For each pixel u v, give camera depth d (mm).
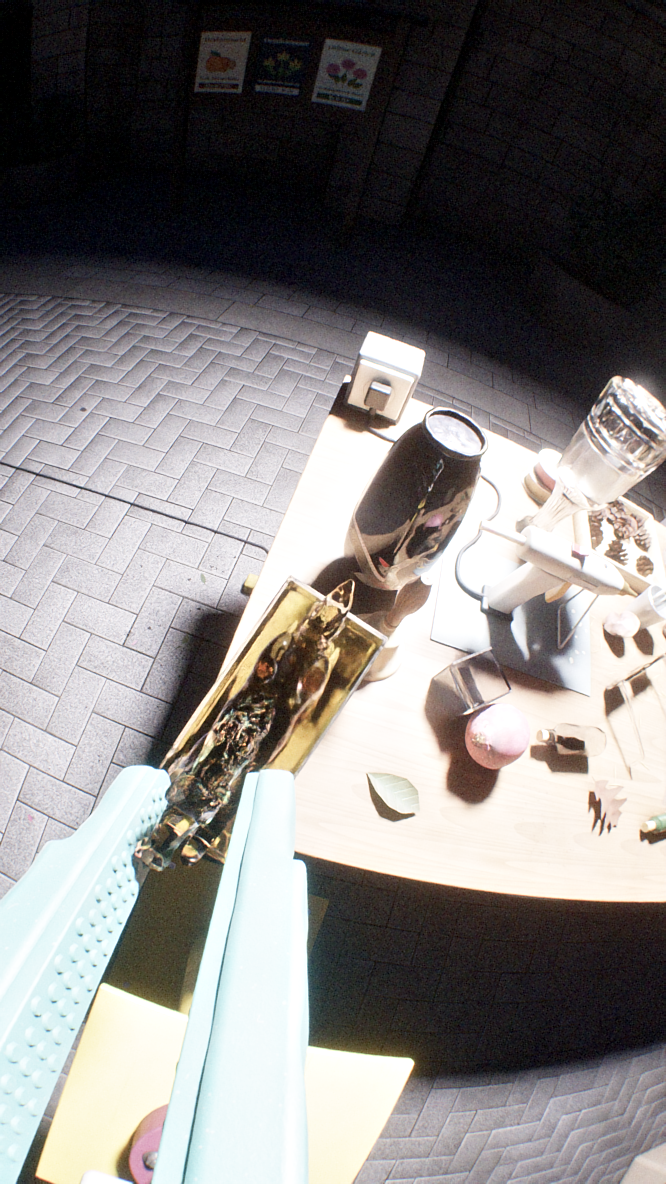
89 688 1176
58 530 1376
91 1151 185
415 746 460
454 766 457
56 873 60
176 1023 292
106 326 1947
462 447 334
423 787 441
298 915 56
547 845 429
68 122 2564
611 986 960
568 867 419
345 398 671
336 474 612
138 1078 252
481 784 452
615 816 450
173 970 870
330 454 628
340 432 654
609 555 646
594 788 469
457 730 476
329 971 943
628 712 529
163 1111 228
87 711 1146
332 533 564
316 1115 256
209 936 51
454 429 343
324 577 533
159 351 1892
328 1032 855
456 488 348
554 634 557
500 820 436
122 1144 200
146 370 1810
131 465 1554
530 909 1086
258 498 1574
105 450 1561
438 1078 796
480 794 447
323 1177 208
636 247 2331
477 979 968
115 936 63
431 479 344
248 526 1516
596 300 2524
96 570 1338
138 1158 174
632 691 546
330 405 1886
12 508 1381
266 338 2066
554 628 562
